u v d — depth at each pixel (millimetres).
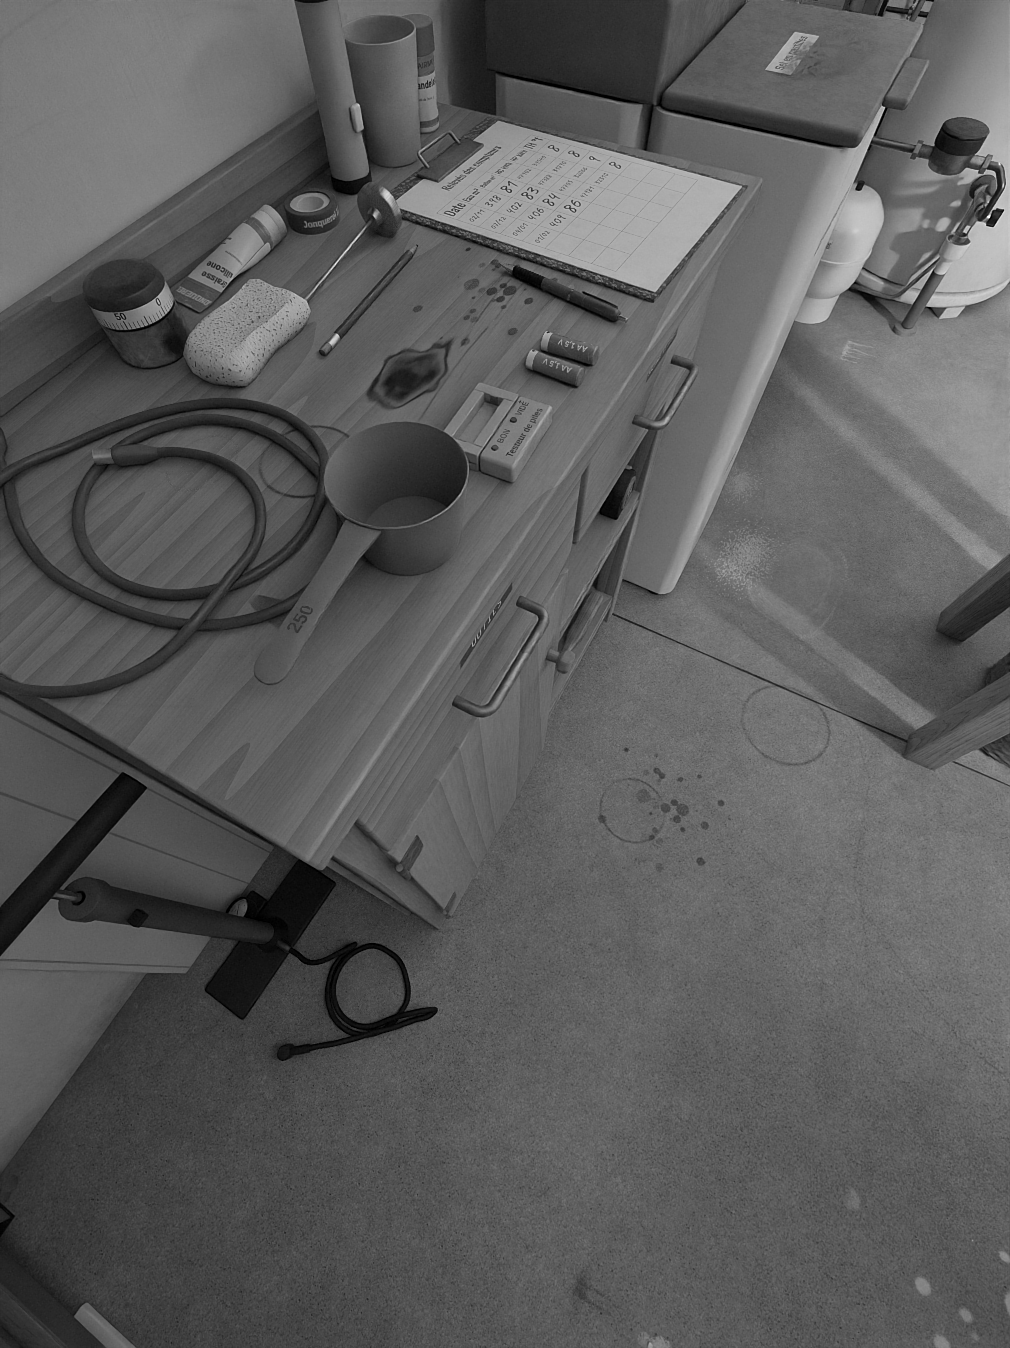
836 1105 961
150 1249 895
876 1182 916
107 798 570
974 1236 886
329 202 597
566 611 907
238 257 556
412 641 384
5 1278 817
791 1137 943
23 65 423
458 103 827
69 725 695
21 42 417
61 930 734
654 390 664
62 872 547
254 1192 923
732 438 993
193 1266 886
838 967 1051
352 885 1127
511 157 657
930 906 1093
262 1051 1008
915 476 1570
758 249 748
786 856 1138
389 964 1065
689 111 676
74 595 405
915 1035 1002
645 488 1024
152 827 804
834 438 1638
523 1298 864
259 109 585
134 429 477
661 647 1349
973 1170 921
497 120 699
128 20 465
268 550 419
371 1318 857
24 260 471
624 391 497
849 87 668
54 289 481
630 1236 893
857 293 1932
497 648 537
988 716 1015
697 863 1135
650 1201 911
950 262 1651
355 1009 1034
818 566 1444
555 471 449
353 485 402
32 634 391
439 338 523
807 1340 839
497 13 689
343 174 619
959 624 1309
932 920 1083
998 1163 924
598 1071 987
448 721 497
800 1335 842
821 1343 838
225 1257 889
